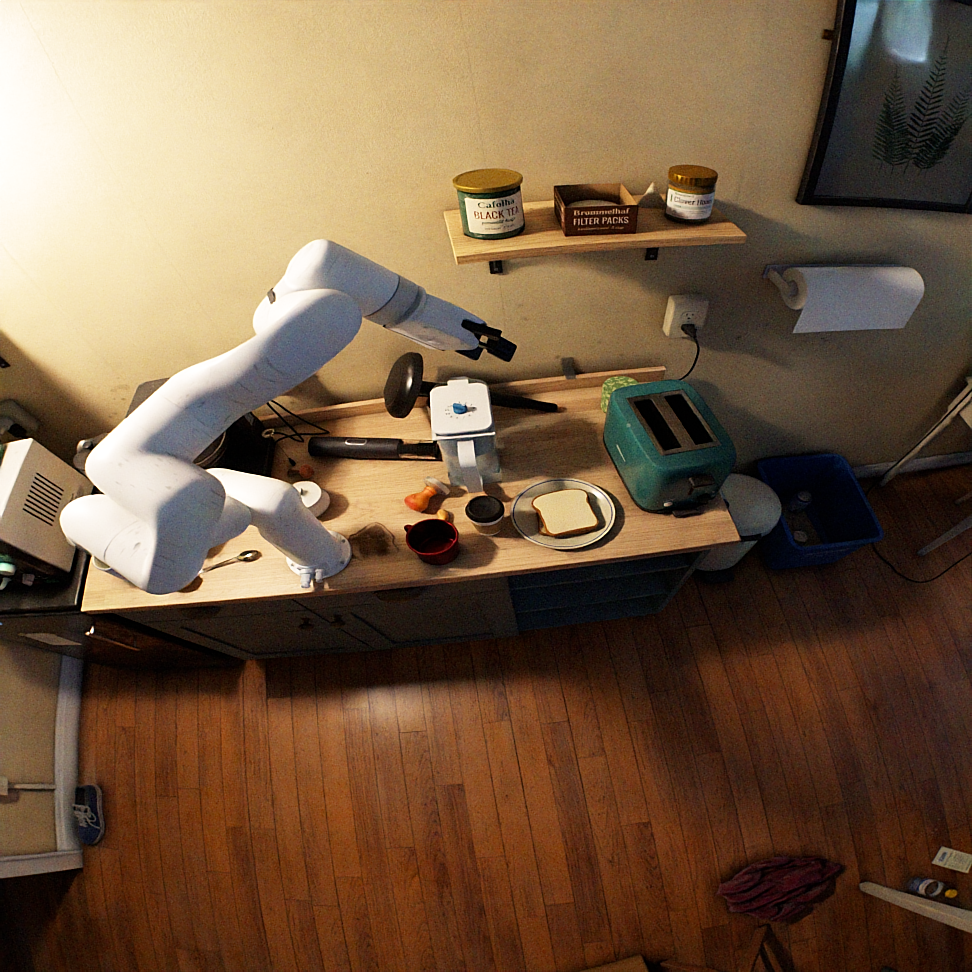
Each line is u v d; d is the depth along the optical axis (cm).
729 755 151.2
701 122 70.6
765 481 174.9
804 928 112.5
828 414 158.2
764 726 155.0
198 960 118.8
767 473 186.3
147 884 136.2
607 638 178.5
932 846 120.5
